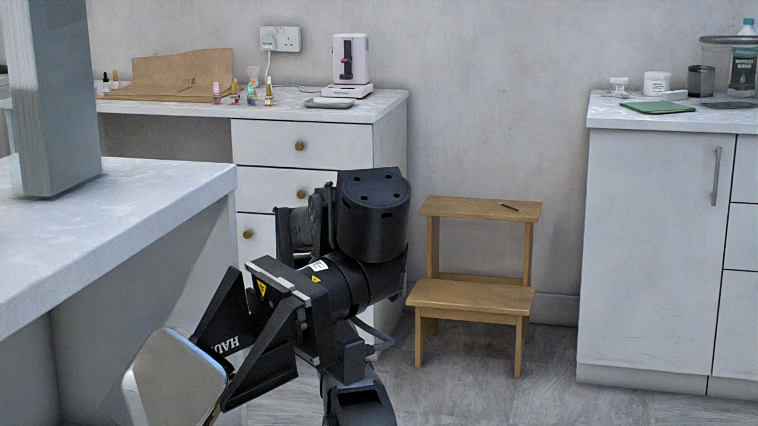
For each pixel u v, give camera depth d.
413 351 3.125
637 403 2.763
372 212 0.752
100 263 0.767
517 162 3.205
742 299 2.627
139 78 3.331
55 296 0.706
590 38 3.027
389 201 0.758
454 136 3.234
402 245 0.790
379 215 0.753
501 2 3.064
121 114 3.496
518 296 2.941
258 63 3.336
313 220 0.872
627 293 2.705
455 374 2.956
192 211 0.934
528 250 2.993
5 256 0.734
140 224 0.830
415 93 3.225
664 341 2.719
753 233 2.567
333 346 0.760
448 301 2.905
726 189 2.551
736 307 2.637
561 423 2.651
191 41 3.376
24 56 0.858
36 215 0.845
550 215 3.230
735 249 2.592
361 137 2.774
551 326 3.319
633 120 2.540
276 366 0.743
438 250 3.211
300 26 3.258
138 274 1.094
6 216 0.843
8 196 0.910
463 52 3.143
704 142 2.530
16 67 0.863
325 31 3.241
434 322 3.222
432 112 3.229
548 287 3.307
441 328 3.309
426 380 2.917
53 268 0.706
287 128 2.824
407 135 3.275
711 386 2.790
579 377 2.887
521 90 3.131
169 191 0.923
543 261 3.284
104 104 2.954
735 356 2.679
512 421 2.664
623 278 2.695
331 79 3.286
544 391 2.840
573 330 3.283
